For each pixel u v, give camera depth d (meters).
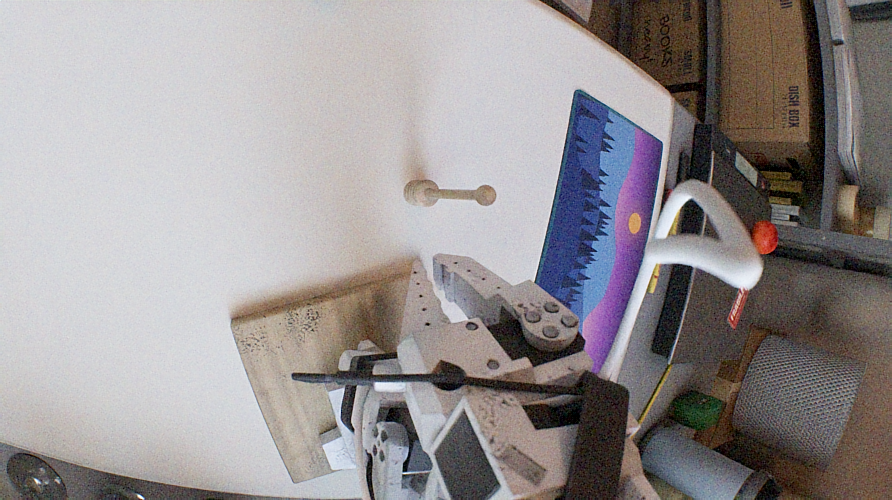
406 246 0.329
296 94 0.276
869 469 0.548
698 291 0.484
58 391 0.213
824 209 0.623
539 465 0.098
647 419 0.554
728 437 0.802
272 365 0.278
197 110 0.247
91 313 0.226
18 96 0.176
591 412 0.110
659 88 0.443
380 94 0.303
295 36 0.268
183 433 0.265
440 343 0.145
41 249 0.203
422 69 0.314
